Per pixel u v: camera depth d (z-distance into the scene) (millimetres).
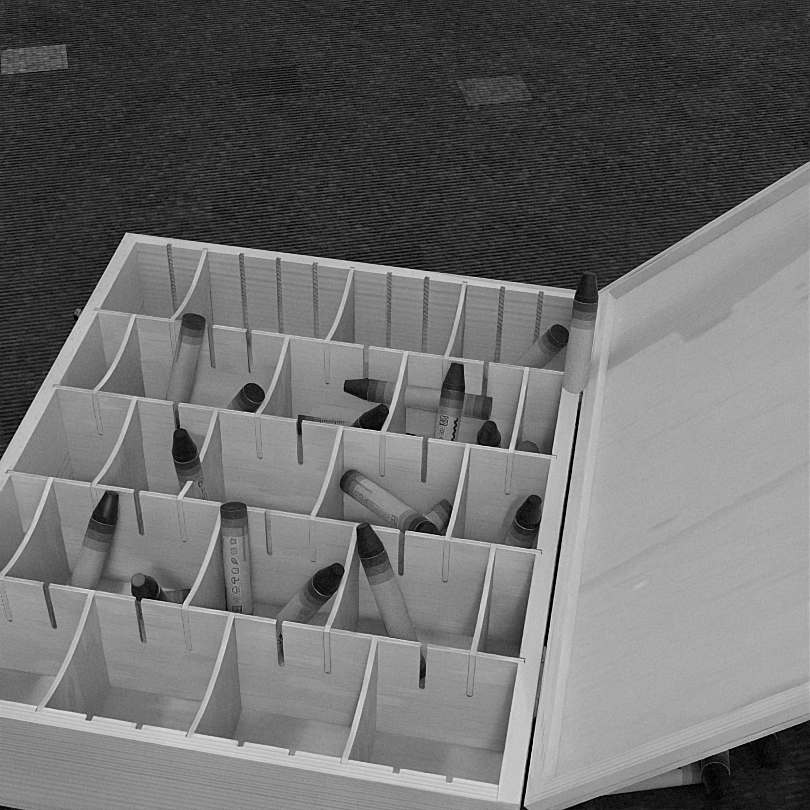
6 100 1260
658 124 1247
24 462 821
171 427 859
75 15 1371
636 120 1251
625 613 704
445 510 846
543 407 892
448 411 873
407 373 894
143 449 877
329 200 1157
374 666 726
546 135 1231
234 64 1310
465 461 821
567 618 726
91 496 803
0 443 951
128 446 846
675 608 679
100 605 747
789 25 1378
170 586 843
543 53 1332
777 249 817
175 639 755
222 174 1182
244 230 1126
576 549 759
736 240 857
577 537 765
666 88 1290
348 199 1159
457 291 938
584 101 1272
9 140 1214
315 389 917
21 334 1032
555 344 890
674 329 843
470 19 1377
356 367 898
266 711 783
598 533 765
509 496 846
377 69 1307
